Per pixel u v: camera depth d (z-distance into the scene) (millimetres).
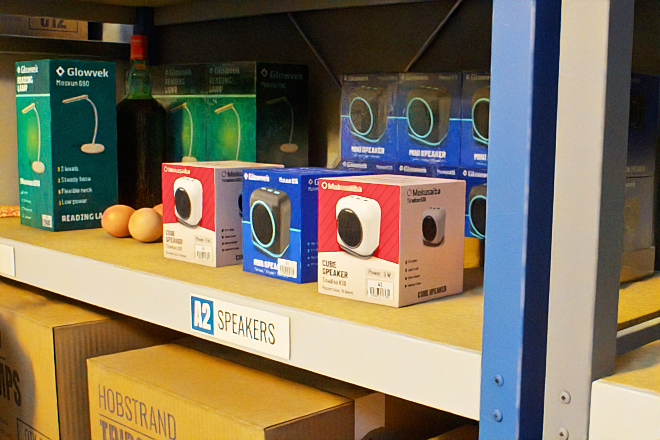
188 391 981
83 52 1569
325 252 834
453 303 819
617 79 564
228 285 869
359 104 1119
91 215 1248
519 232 606
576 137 569
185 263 987
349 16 1312
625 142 582
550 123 610
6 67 1489
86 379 1129
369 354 714
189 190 979
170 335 1219
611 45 553
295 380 1034
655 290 913
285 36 1405
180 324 881
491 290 627
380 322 734
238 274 930
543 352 640
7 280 1371
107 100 1243
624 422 573
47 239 1139
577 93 565
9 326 1181
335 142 1359
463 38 1184
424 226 807
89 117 1226
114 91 1249
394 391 701
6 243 1122
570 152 573
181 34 1582
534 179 603
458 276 861
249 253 938
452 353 658
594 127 560
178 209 996
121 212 1156
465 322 744
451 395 664
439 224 826
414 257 801
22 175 1262
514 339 619
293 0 1364
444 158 1042
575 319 585
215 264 966
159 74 1392
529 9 580
